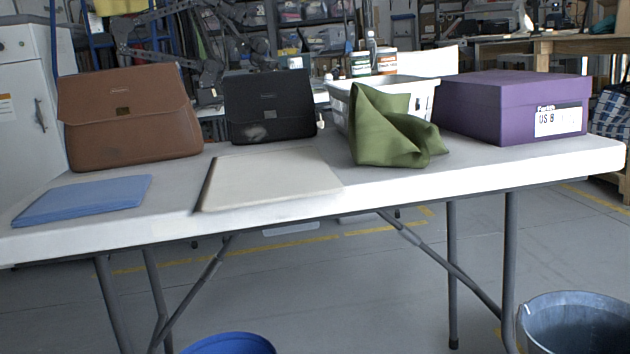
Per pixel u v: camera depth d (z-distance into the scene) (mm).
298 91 999
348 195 653
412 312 1565
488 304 988
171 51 3165
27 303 1924
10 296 2004
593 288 1567
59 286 2057
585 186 2557
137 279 2046
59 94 886
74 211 646
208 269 929
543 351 989
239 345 1145
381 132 697
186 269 2090
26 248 605
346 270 1906
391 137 695
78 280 2099
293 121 1022
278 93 997
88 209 647
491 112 775
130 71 904
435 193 673
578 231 2016
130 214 633
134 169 919
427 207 2512
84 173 938
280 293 1784
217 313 1697
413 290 1700
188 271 2067
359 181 665
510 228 851
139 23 1723
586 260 1761
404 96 758
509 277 884
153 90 919
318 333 1508
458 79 904
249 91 995
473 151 761
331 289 1770
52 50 1961
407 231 972
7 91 1981
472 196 739
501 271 1763
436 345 1384
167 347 1163
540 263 1786
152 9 2032
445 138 881
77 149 915
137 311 1774
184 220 627
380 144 697
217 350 1143
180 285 1947
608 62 6571
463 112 873
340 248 2120
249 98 999
